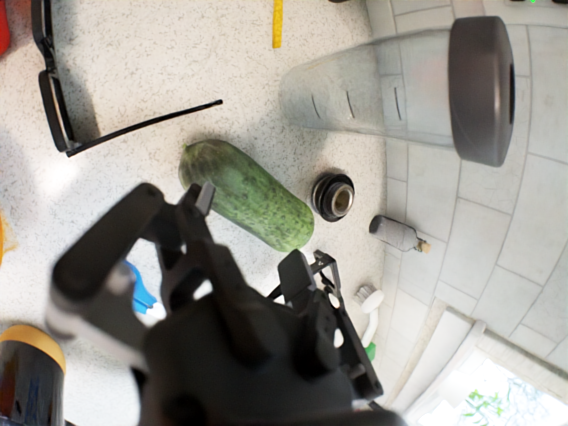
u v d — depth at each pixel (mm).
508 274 206
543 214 150
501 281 218
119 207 59
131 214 61
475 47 60
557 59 82
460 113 78
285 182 243
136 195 69
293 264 152
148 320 202
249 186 167
